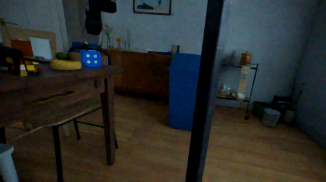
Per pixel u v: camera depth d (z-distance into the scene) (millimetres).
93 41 4692
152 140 1383
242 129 1771
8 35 1125
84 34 4683
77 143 1238
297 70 2201
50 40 1077
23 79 446
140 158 1141
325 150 1518
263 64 2264
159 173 1021
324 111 1633
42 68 628
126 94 2617
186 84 1462
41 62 771
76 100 687
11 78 445
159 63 2087
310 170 1210
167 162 1129
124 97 2455
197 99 329
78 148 1182
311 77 1897
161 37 2426
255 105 2228
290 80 2257
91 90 769
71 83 582
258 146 1456
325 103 1635
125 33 2378
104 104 907
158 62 2085
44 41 836
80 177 935
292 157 1344
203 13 2223
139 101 2346
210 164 1154
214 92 320
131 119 1740
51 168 985
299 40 2101
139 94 2692
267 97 2382
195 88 1452
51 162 1031
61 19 2748
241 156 1284
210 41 285
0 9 1934
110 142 986
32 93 460
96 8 562
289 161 1286
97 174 965
